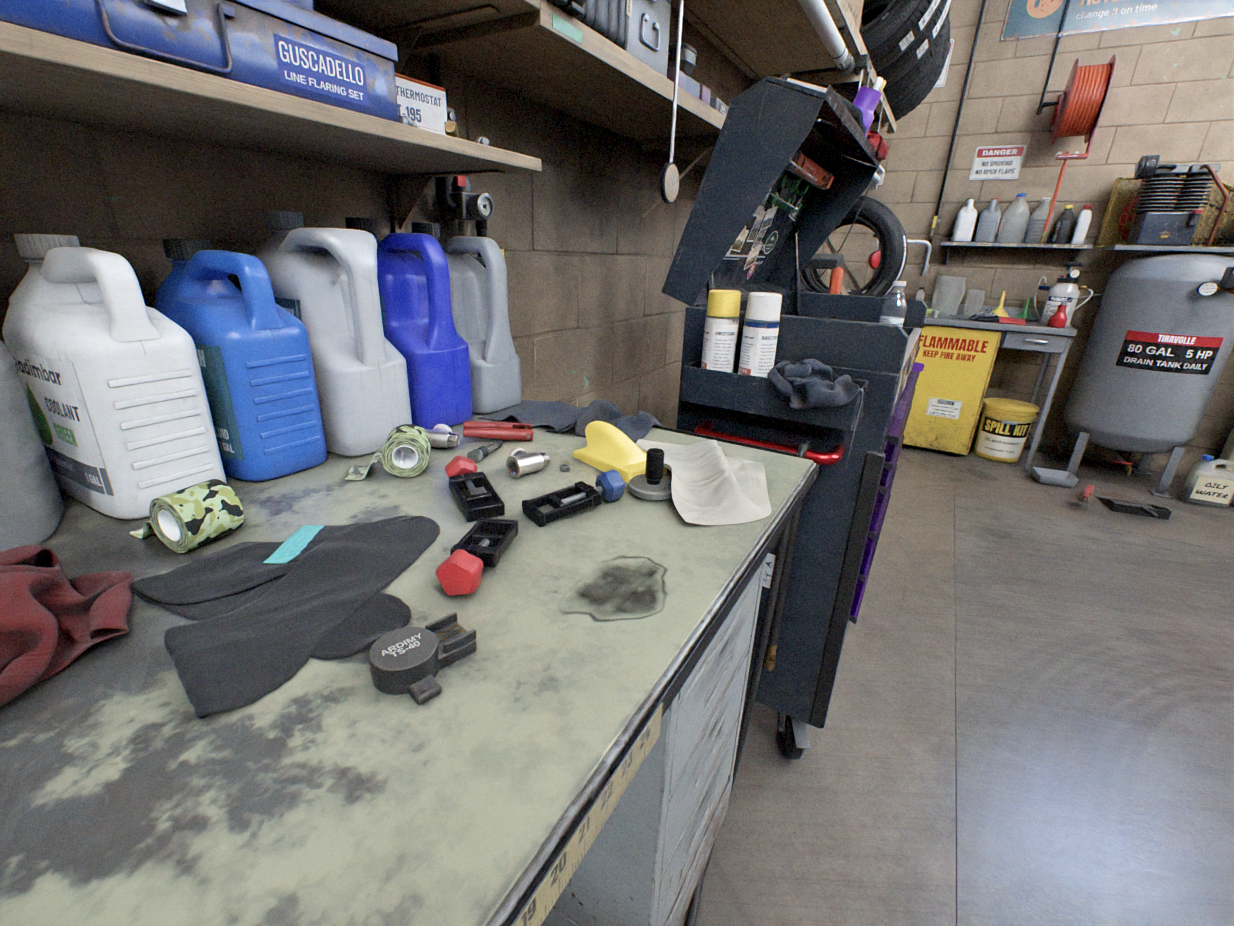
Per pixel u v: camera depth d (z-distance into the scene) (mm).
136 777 297
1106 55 3165
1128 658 1844
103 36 418
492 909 244
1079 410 3338
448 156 740
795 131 1013
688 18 1667
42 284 547
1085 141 3150
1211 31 2945
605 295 1657
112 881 249
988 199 3618
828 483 1133
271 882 251
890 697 1640
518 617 437
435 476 697
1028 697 1660
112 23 421
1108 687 1712
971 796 1344
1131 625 2017
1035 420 3830
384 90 625
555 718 344
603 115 1314
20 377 564
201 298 649
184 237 728
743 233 1444
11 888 245
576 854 288
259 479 655
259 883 250
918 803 1321
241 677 359
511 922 245
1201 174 2879
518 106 1193
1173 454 3130
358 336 716
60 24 398
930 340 3560
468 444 814
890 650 1838
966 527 2721
